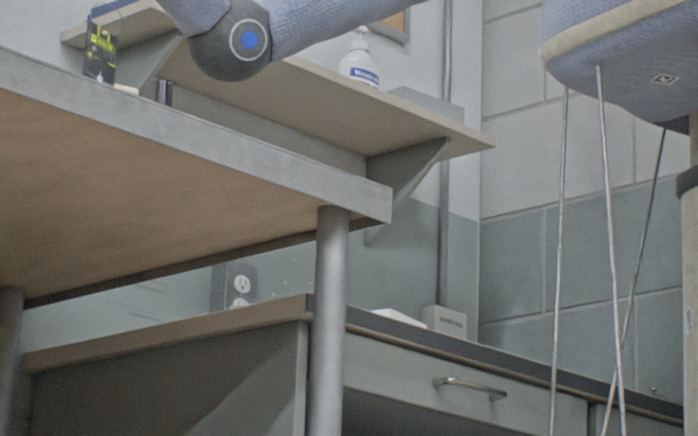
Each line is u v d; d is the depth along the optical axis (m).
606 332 3.444
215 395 2.604
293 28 2.675
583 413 2.875
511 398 2.765
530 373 2.785
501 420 2.740
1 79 2.021
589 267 3.511
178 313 3.153
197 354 2.653
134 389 2.729
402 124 3.373
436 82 3.733
